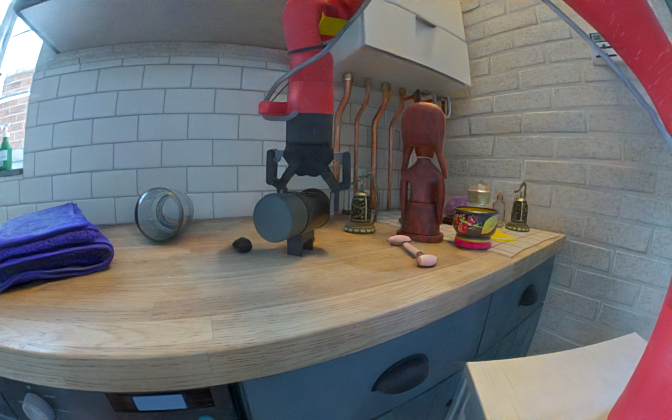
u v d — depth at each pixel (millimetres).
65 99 454
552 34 499
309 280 326
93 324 165
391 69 699
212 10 475
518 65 642
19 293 157
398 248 477
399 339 303
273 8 505
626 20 82
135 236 487
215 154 709
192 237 512
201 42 632
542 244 479
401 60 634
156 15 434
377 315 245
